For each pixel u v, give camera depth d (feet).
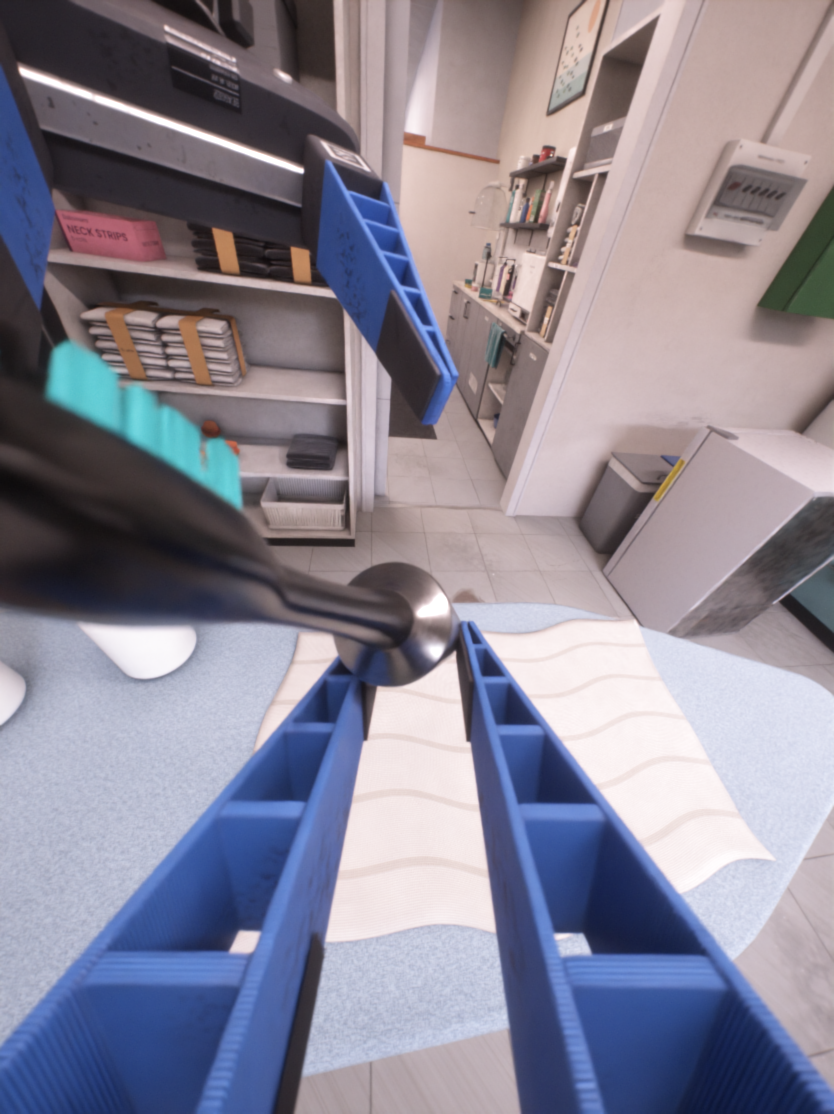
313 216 0.379
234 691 1.267
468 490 7.798
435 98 11.573
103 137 0.311
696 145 3.850
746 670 1.615
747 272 4.748
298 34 3.046
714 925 0.965
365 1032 0.769
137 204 0.365
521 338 7.168
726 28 3.329
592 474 6.815
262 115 0.350
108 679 1.244
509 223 10.019
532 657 1.522
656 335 5.175
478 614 1.664
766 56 3.475
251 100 0.339
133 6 0.300
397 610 0.175
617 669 1.530
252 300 4.285
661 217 4.242
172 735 1.141
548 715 1.336
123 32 0.285
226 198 0.388
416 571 0.222
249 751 1.135
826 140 3.941
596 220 4.415
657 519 5.096
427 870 0.973
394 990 0.816
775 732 1.407
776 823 1.168
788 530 3.753
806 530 3.818
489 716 0.201
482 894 0.950
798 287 4.561
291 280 3.477
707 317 5.084
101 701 1.190
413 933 0.886
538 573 6.081
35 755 1.058
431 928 0.896
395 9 3.319
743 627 5.412
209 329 3.647
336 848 0.177
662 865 1.044
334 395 4.282
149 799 1.015
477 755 0.221
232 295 4.230
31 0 0.261
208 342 3.733
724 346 5.401
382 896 0.924
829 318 4.815
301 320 4.484
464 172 12.363
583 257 4.677
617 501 6.085
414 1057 2.378
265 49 2.523
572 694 1.414
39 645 1.303
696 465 4.498
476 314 10.251
